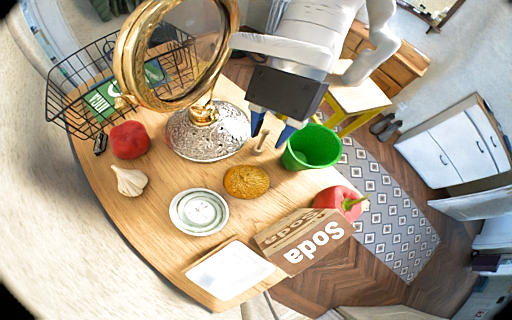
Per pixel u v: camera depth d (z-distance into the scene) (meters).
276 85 0.187
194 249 0.268
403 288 0.982
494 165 0.677
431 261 1.121
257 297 0.439
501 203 0.650
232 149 0.328
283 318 0.822
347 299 0.932
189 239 0.274
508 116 0.527
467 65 0.639
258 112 0.230
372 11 0.319
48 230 0.105
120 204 0.273
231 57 1.673
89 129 0.313
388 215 1.265
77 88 0.333
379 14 0.316
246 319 0.252
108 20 0.757
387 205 1.298
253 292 0.247
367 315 0.691
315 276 1.011
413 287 0.984
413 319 0.479
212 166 0.332
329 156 0.287
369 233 1.184
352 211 0.276
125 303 0.111
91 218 0.222
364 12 0.938
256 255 0.238
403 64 0.836
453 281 0.987
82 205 0.223
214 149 0.315
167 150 0.329
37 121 0.189
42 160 0.172
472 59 0.568
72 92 0.338
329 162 0.267
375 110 0.743
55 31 0.403
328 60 0.116
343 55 1.126
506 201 0.588
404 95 1.300
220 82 0.410
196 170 0.324
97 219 0.237
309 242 0.175
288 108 0.194
